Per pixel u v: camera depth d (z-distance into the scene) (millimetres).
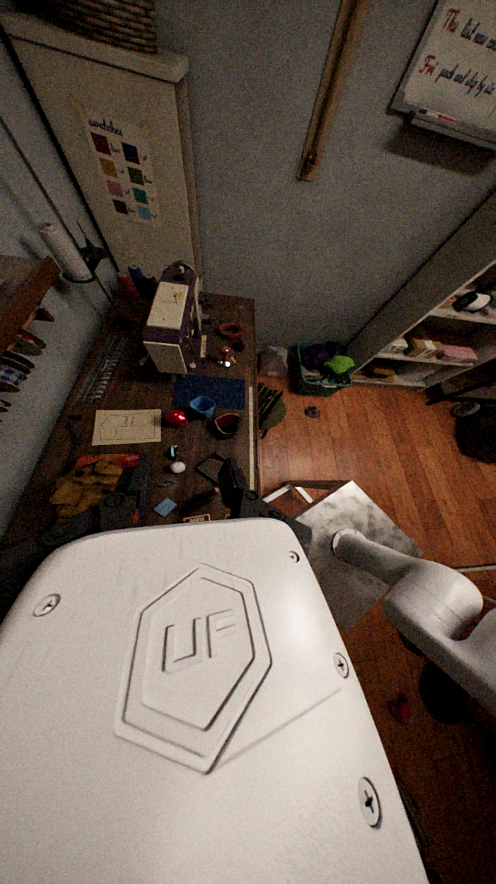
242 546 81
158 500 531
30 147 474
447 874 781
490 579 1290
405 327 1128
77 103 470
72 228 612
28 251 484
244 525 91
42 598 53
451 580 342
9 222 439
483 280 1118
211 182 763
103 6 388
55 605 53
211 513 537
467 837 828
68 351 624
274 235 930
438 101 598
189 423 639
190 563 69
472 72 556
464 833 831
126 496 101
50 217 537
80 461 490
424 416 1817
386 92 587
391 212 852
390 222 885
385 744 904
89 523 88
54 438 556
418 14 489
